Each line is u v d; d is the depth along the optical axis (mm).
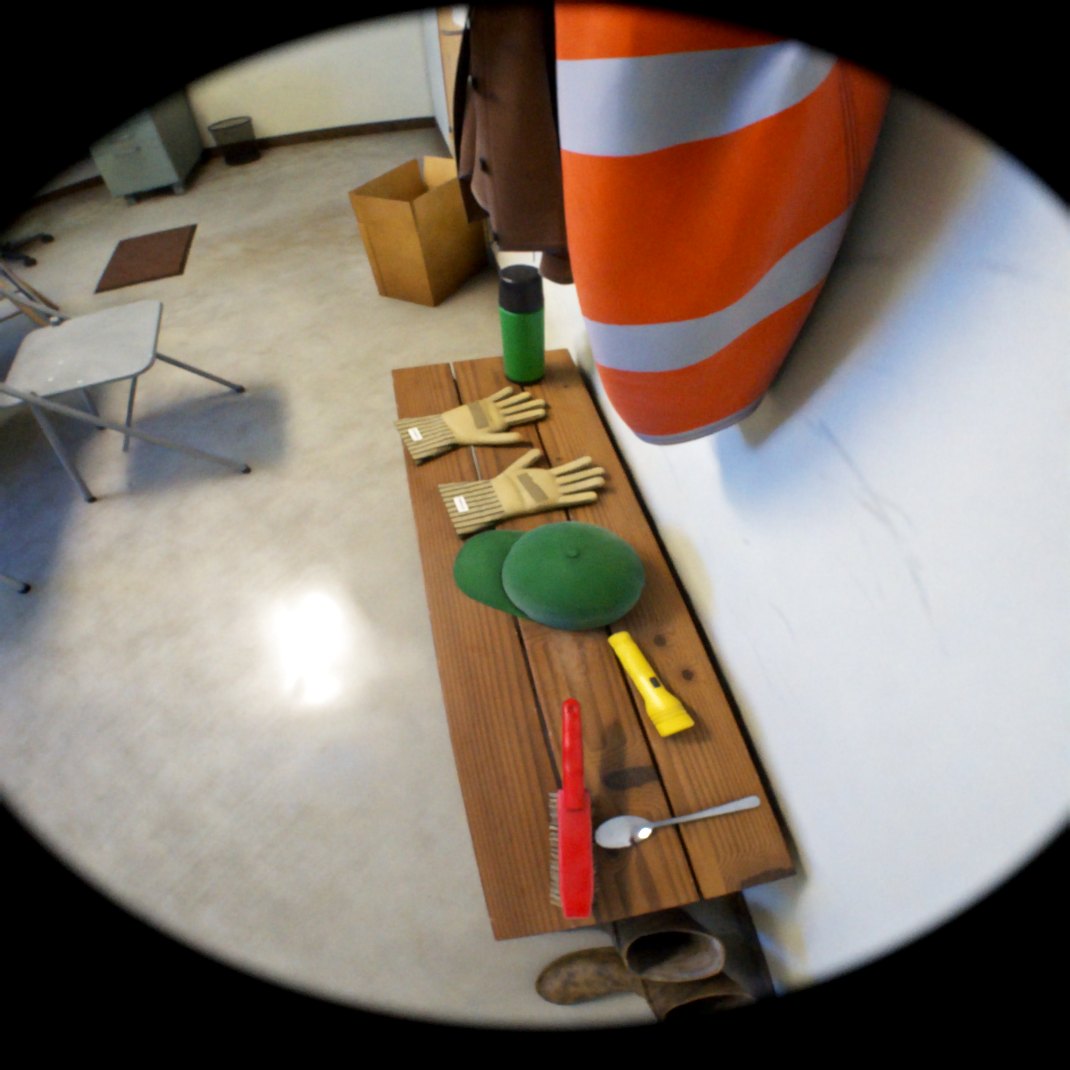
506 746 673
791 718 578
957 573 318
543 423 994
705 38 188
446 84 2151
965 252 252
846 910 509
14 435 1602
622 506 887
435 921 894
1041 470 247
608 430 1044
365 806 1015
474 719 693
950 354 284
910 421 328
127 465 1519
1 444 1580
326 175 2702
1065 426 229
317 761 1064
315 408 1644
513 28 437
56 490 1468
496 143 554
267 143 2998
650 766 658
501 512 858
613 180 250
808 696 533
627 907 564
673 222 270
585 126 236
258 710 1123
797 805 599
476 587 791
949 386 291
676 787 643
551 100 550
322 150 2950
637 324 332
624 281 306
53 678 1146
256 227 2358
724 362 379
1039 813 265
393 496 1451
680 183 252
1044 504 250
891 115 255
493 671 730
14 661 1165
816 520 457
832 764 508
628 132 226
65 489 1469
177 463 1521
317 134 3023
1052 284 212
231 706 1126
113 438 1583
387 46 2574
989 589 295
